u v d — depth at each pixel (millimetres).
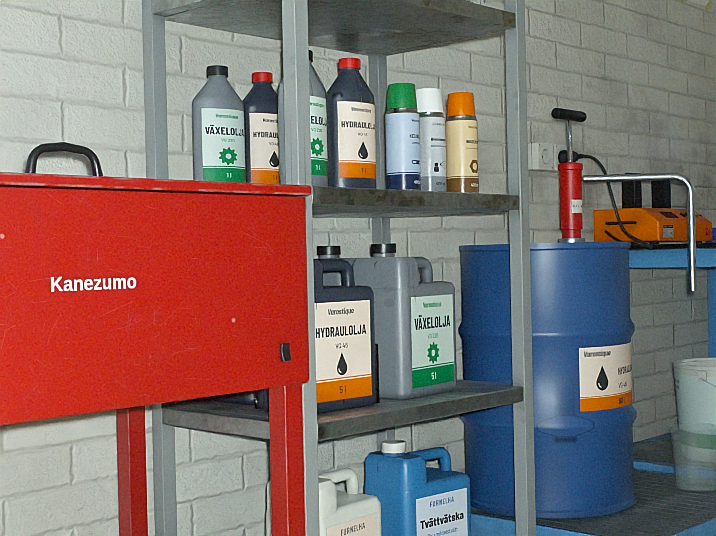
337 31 2184
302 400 1751
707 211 3749
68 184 1334
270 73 2099
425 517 2090
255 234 1558
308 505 1754
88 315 1357
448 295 2133
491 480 2420
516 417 2211
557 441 2351
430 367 2082
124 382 1394
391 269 2031
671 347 3551
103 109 1988
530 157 2930
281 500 1623
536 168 2918
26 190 1297
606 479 2379
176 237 1456
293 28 1746
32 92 1884
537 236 2998
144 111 2054
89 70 1968
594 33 3225
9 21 1854
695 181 3687
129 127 2029
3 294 1274
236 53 2220
